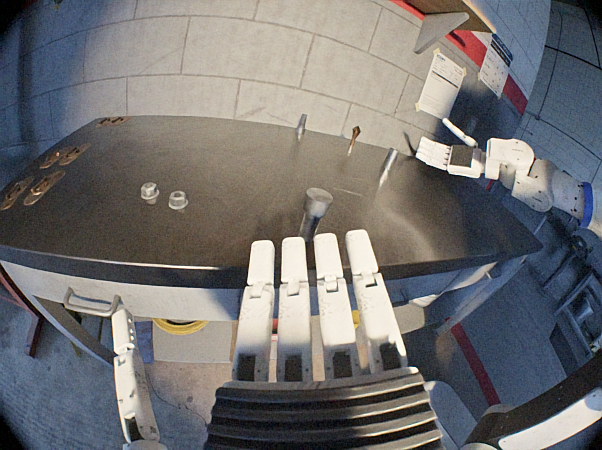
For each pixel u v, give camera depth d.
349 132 0.804
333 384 0.063
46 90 0.309
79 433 0.259
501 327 1.317
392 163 0.599
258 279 0.117
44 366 0.364
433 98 0.754
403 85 0.703
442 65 0.652
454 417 0.467
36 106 0.315
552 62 1.425
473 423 0.434
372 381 0.061
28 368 0.280
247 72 0.581
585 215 0.181
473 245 0.396
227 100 0.626
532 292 1.873
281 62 0.583
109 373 0.562
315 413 0.051
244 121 0.653
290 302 0.103
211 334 0.720
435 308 1.088
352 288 0.344
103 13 0.260
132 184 0.269
